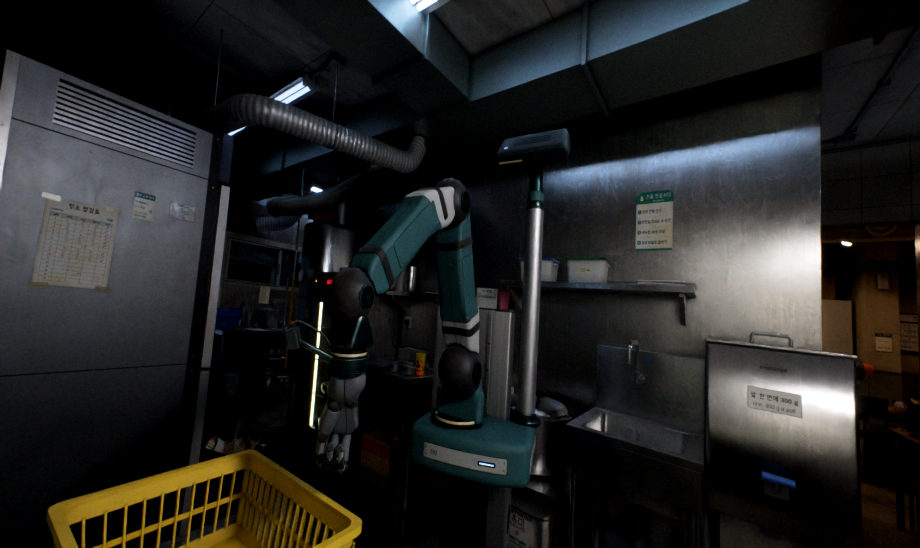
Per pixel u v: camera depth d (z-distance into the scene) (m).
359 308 0.563
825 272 6.354
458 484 0.999
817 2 1.454
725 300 1.928
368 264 0.594
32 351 1.507
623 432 2.030
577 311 2.417
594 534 2.156
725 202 1.967
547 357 2.519
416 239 0.693
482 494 0.978
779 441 1.396
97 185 1.646
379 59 2.048
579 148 2.513
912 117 2.595
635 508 1.858
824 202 3.072
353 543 0.557
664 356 2.035
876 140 2.903
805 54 1.708
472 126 2.636
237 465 0.750
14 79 1.466
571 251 2.482
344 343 0.557
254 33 2.369
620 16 1.775
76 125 1.597
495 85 2.218
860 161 2.975
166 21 2.368
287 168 3.907
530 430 0.908
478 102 2.327
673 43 1.696
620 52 1.779
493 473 0.785
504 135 2.718
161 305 1.824
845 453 1.296
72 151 1.588
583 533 2.212
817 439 1.338
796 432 1.371
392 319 3.382
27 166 1.493
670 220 2.121
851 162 3.004
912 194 2.799
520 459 0.786
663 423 2.002
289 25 2.263
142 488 0.628
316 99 3.071
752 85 1.946
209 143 1.986
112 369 1.689
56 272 1.553
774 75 1.896
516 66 2.133
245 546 0.708
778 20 1.541
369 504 2.782
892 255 5.211
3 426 1.454
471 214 3.056
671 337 2.065
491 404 0.997
